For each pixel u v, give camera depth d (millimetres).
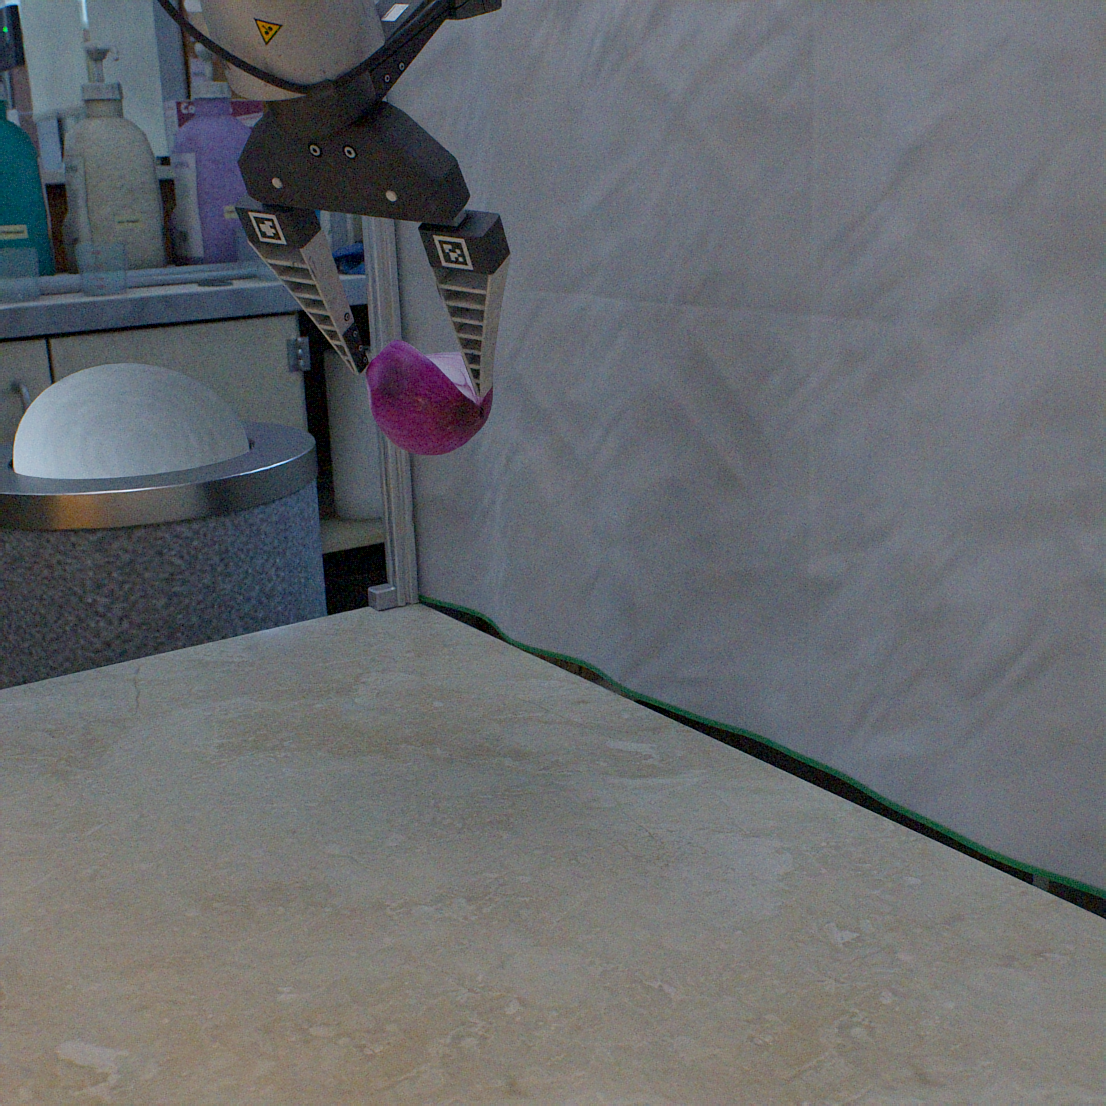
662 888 747
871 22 742
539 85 978
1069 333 668
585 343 998
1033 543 706
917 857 769
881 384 779
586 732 952
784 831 804
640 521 969
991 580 732
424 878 766
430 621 1193
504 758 915
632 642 1001
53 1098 595
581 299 992
